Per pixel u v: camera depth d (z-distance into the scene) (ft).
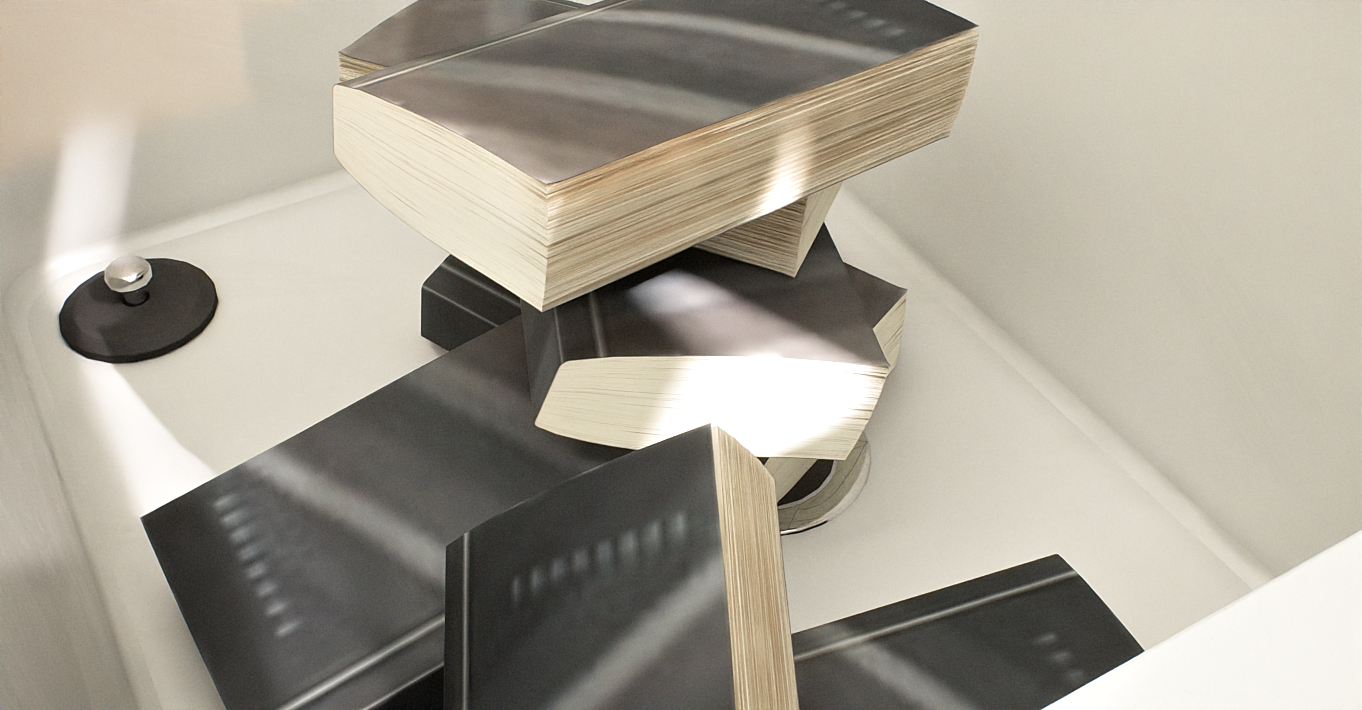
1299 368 1.608
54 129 2.052
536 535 1.356
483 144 1.249
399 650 1.491
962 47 1.507
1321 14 1.447
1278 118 1.532
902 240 2.222
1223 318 1.686
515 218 1.246
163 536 1.592
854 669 1.503
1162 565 1.773
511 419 1.654
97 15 1.995
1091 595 1.576
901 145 1.535
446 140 1.288
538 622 1.313
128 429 1.917
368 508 1.592
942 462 1.897
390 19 1.736
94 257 2.180
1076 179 1.837
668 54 1.425
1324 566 0.562
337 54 2.217
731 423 1.548
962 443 1.923
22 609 1.009
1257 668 0.526
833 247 1.737
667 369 1.491
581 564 1.305
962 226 2.078
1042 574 1.612
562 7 1.861
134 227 2.201
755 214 1.418
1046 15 1.795
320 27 2.177
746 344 1.518
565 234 1.230
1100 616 1.547
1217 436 1.753
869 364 1.537
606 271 1.300
